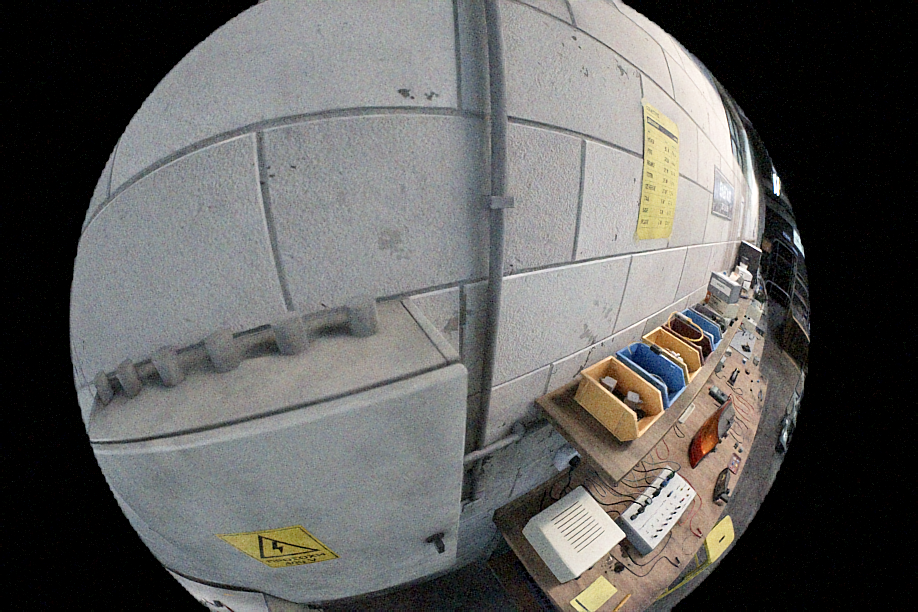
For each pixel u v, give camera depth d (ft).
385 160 0.794
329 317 0.930
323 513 0.745
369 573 1.248
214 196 0.608
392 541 1.059
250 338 0.823
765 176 7.347
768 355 8.172
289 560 0.846
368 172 0.792
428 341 0.793
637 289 1.826
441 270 1.068
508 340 1.407
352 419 0.608
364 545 0.982
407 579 1.642
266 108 0.555
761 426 4.964
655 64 0.924
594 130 1.036
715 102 1.441
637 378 1.544
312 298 0.904
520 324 1.392
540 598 2.884
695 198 1.789
